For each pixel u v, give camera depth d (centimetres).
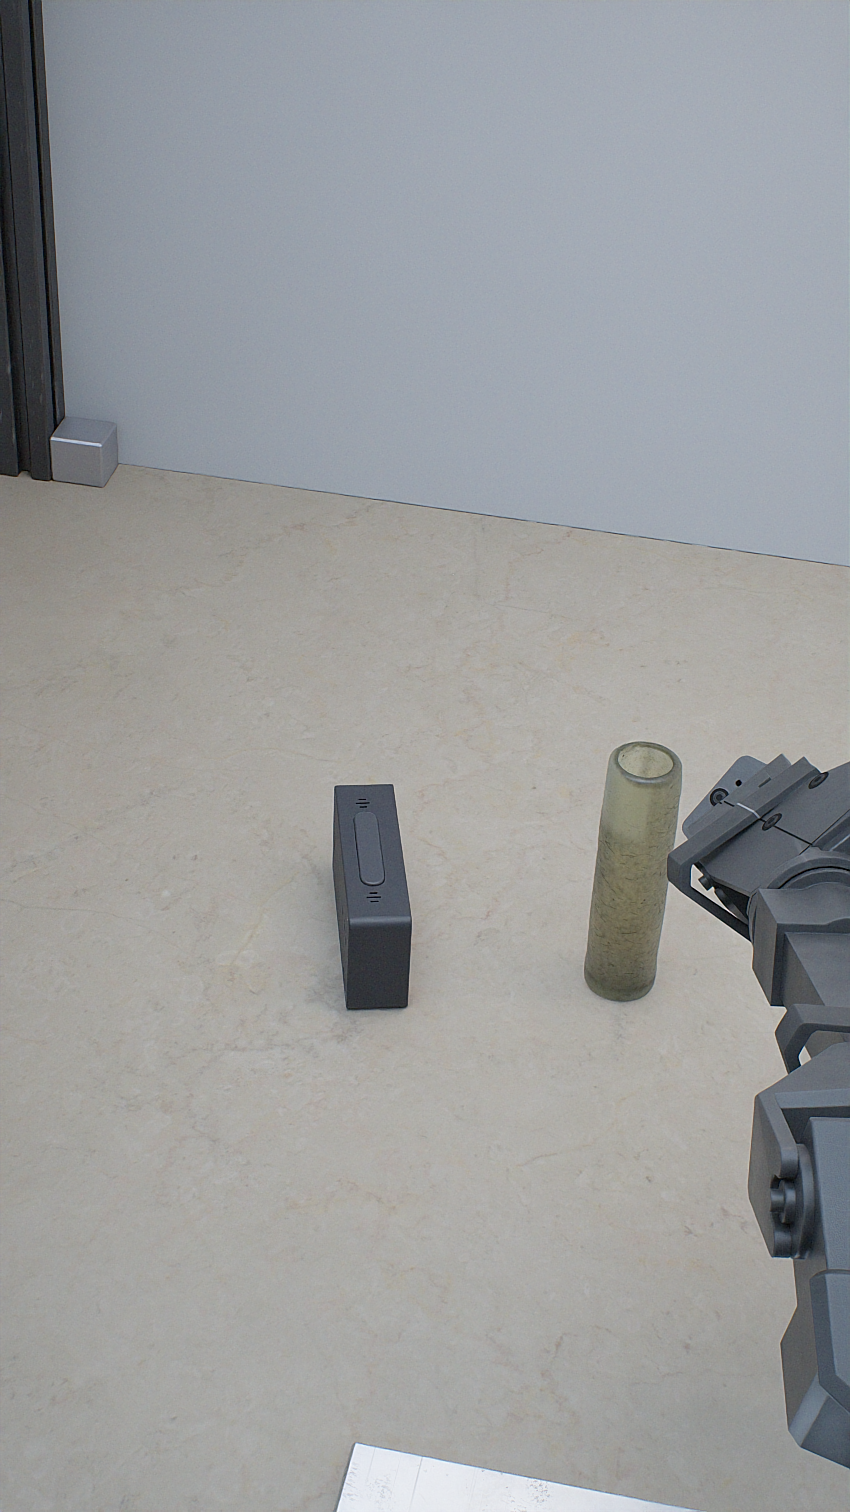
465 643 147.3
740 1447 97.3
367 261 150.9
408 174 146.7
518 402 154.9
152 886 126.1
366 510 160.6
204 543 156.0
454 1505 93.2
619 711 141.8
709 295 147.3
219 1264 104.4
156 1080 113.8
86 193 152.2
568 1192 108.9
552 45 139.7
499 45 140.4
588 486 157.6
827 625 150.9
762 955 67.7
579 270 148.2
